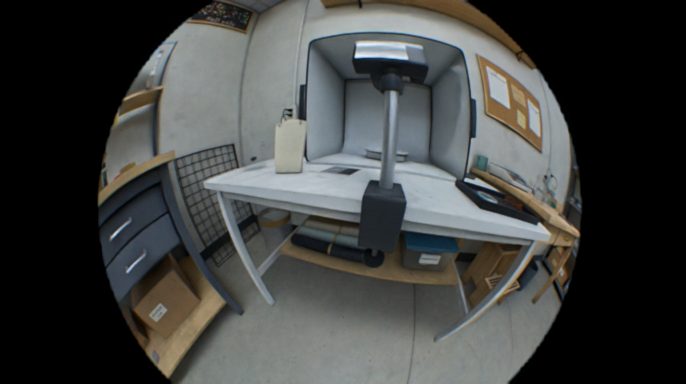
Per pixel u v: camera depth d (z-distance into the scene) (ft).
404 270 1.979
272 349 1.438
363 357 1.447
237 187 0.910
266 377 0.909
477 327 1.285
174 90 0.847
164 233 0.791
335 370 1.238
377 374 1.124
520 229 0.389
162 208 0.765
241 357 1.095
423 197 0.726
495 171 1.542
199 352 0.711
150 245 0.556
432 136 2.069
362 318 2.152
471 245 2.866
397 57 0.380
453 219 0.558
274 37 1.818
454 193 0.834
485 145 1.854
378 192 0.650
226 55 1.578
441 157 1.712
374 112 2.289
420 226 0.757
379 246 0.700
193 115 1.793
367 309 2.324
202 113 2.031
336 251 2.192
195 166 2.377
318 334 1.847
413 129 2.201
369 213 0.641
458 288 1.566
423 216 0.606
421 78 0.453
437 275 1.794
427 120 2.034
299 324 1.990
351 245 2.395
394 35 0.652
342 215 0.882
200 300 1.379
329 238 2.491
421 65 0.365
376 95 2.121
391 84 0.456
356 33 0.718
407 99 1.979
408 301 2.384
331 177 1.016
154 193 0.632
